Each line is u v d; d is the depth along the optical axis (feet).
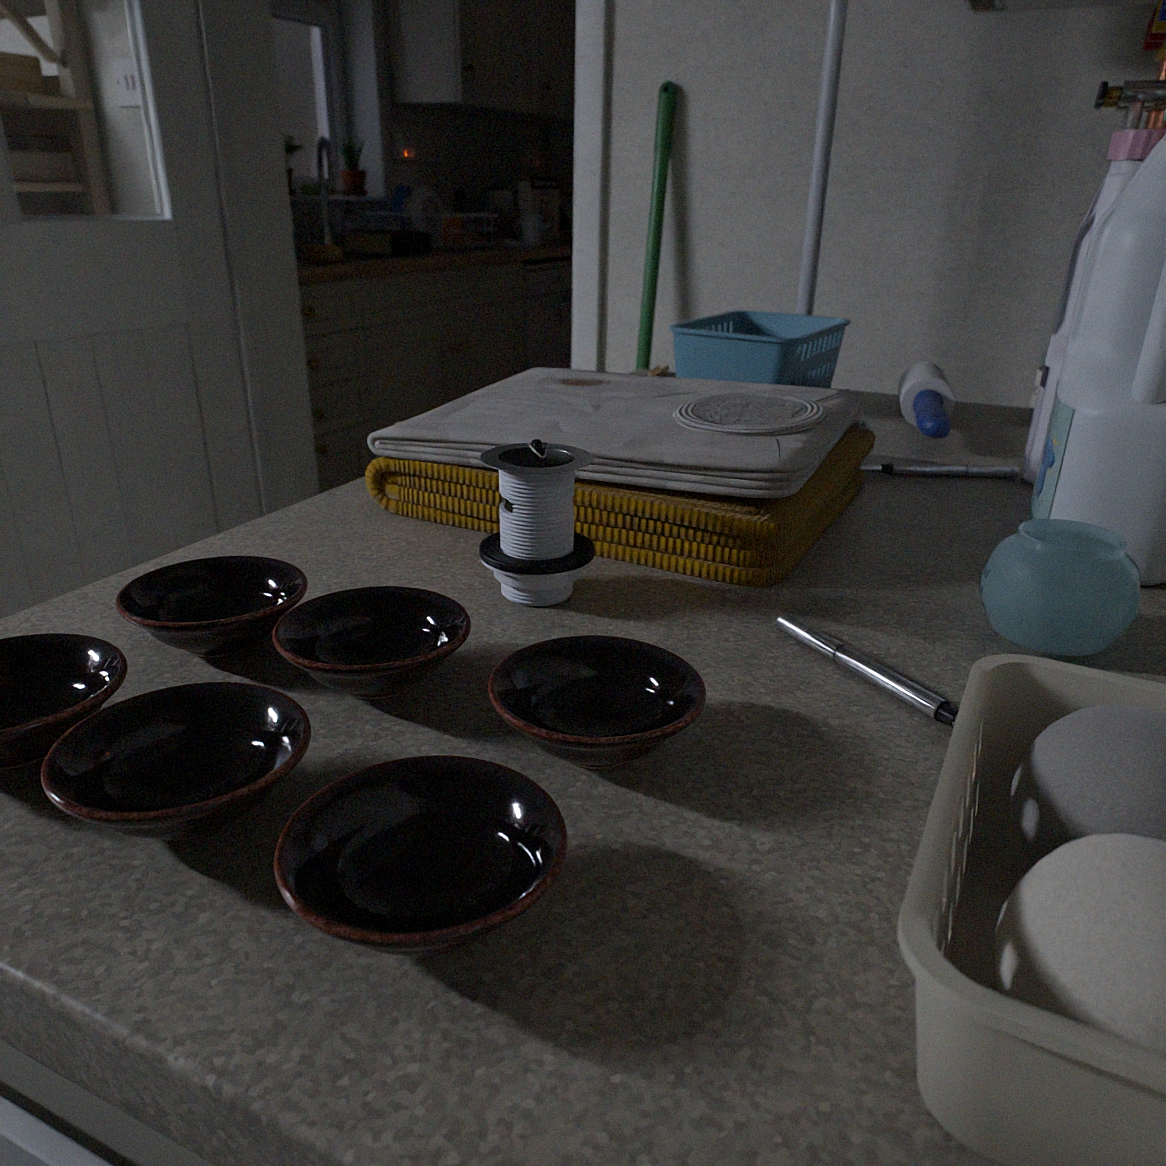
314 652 1.405
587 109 4.747
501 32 11.810
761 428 1.961
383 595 1.509
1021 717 1.122
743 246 4.698
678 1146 0.741
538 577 1.626
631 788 1.186
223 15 6.081
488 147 13.836
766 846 1.085
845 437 2.331
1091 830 0.881
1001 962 0.769
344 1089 0.782
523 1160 0.728
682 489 1.814
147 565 1.845
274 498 7.225
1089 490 1.804
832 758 1.258
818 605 1.729
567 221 14.155
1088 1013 0.685
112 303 5.554
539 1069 0.804
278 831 1.093
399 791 1.041
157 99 5.515
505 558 1.652
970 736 0.951
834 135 4.338
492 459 1.624
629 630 1.614
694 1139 0.747
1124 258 1.764
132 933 0.940
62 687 1.306
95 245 5.388
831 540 2.058
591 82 4.690
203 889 1.000
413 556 1.918
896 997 0.884
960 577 1.871
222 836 1.082
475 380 11.247
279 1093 0.777
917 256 4.367
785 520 1.755
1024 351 4.312
